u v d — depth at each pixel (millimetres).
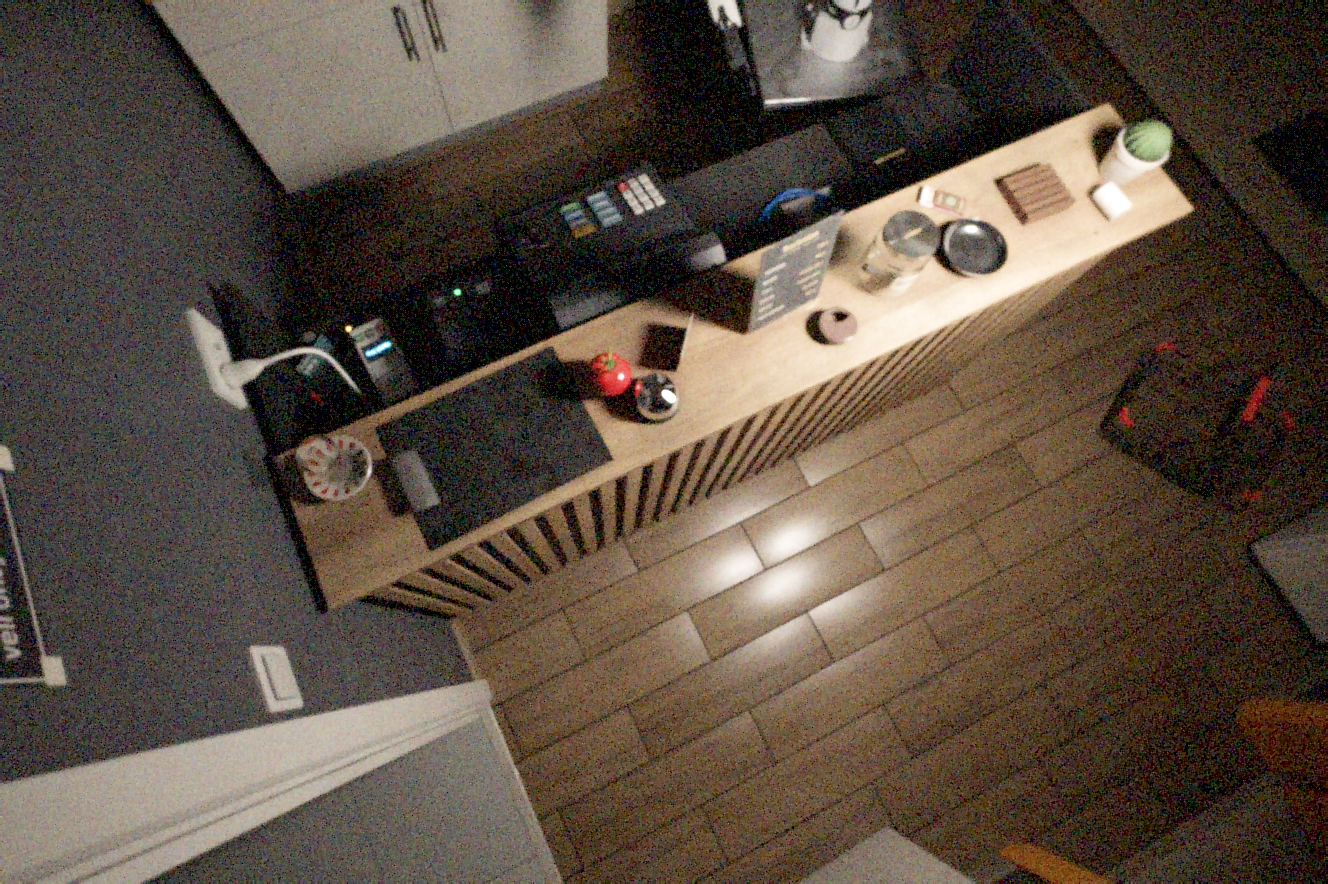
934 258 1224
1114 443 2210
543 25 2113
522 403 1120
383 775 1874
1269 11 2741
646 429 1118
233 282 1357
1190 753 1957
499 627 1992
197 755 591
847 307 1191
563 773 1890
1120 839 1889
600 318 1169
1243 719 1963
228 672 725
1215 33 2701
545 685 1952
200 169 1491
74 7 1184
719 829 1864
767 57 1821
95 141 1010
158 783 532
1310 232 2457
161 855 584
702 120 2507
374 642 1219
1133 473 2184
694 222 1506
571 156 2445
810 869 1844
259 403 1192
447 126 2298
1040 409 2234
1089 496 2158
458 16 1958
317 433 1307
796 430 1663
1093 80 2618
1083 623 2048
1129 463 2193
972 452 2186
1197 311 2354
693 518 2098
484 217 2365
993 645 2022
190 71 1827
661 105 2519
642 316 1173
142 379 826
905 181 1548
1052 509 2142
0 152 749
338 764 874
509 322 1425
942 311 1195
